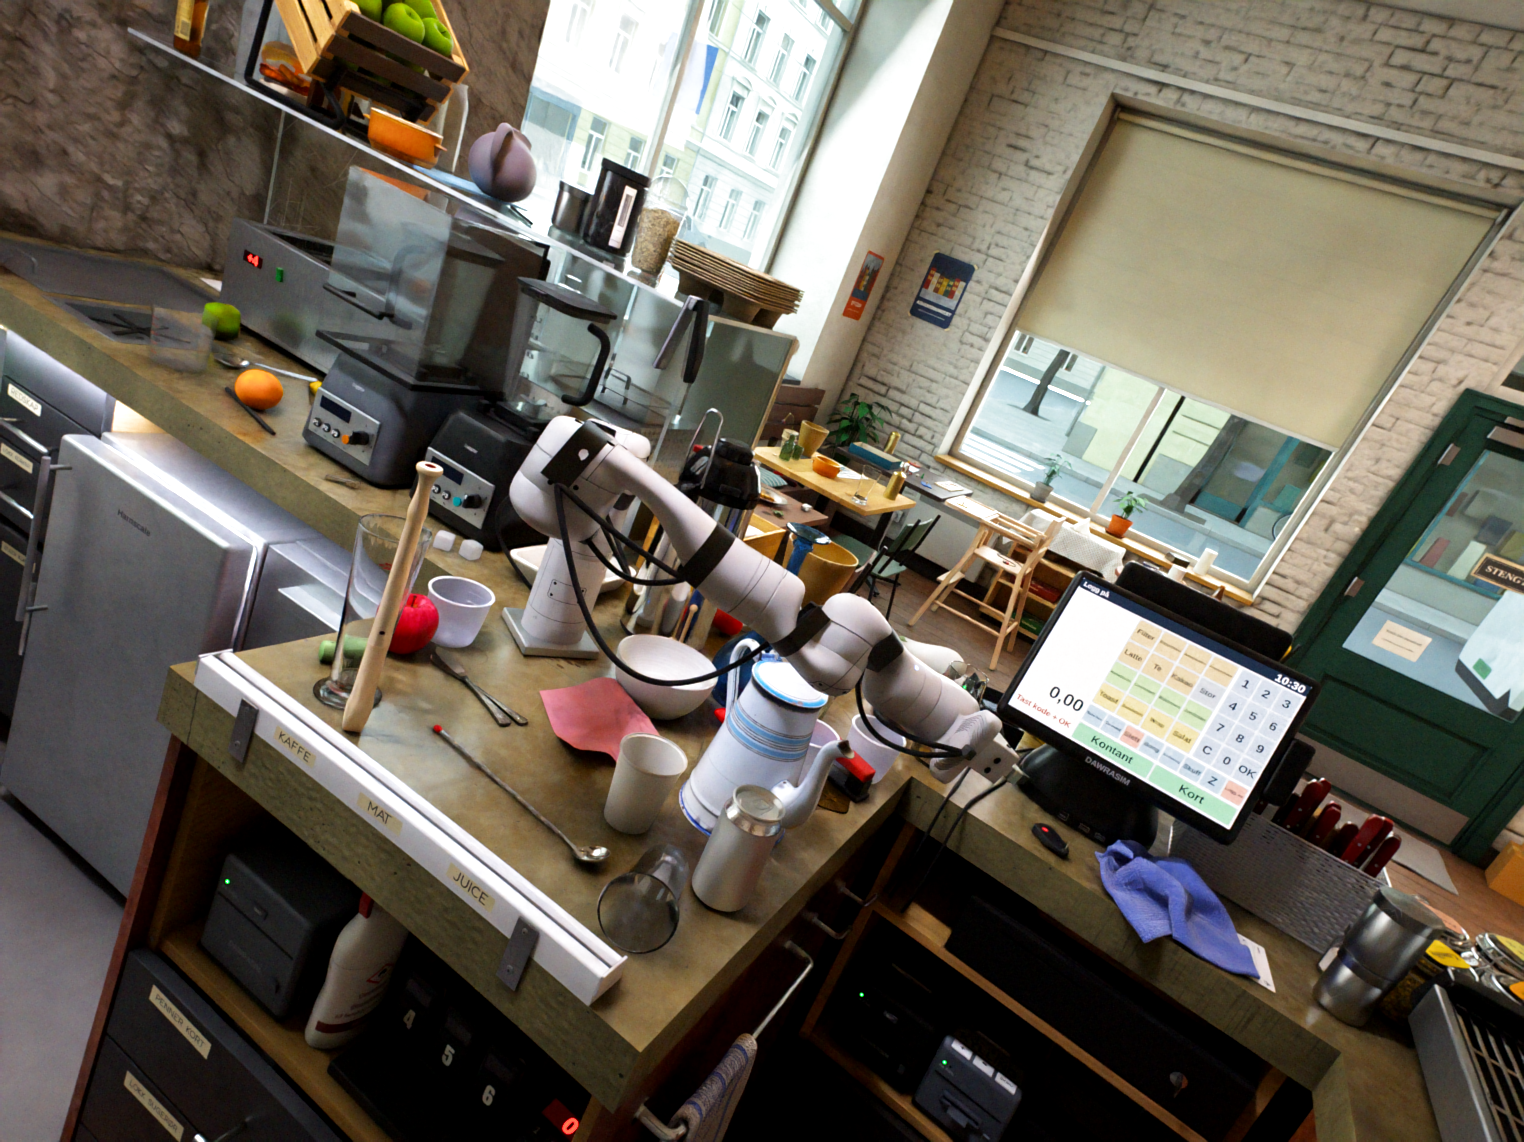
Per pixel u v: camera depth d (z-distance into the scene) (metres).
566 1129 1.084
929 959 1.680
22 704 1.960
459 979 1.132
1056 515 5.953
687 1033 0.942
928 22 5.303
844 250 5.675
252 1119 1.096
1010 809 1.466
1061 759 1.512
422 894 0.902
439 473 0.937
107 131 2.260
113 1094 1.214
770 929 1.047
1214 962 1.286
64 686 1.890
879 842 1.958
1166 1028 1.328
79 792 1.912
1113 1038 1.355
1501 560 5.040
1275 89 5.233
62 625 1.867
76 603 1.838
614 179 1.941
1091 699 1.438
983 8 5.572
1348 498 5.291
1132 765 1.401
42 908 1.864
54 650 1.889
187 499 1.755
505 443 1.562
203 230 2.509
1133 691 1.425
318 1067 1.096
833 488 4.327
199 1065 1.130
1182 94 5.425
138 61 2.247
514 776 1.068
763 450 4.507
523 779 1.069
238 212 2.563
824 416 6.503
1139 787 1.393
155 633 1.746
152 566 1.724
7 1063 1.609
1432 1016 1.205
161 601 1.726
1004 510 6.133
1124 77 5.537
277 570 1.681
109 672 1.821
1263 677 1.386
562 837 0.999
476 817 0.985
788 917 1.109
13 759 1.999
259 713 0.977
